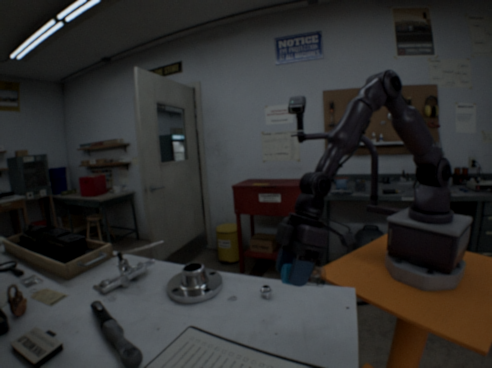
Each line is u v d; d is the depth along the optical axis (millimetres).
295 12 2263
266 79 2491
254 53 2488
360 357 1255
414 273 580
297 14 2260
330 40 2199
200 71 2745
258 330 466
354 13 2069
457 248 523
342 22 2126
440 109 1949
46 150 3541
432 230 564
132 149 3308
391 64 2042
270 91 2497
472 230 1480
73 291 602
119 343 383
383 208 773
